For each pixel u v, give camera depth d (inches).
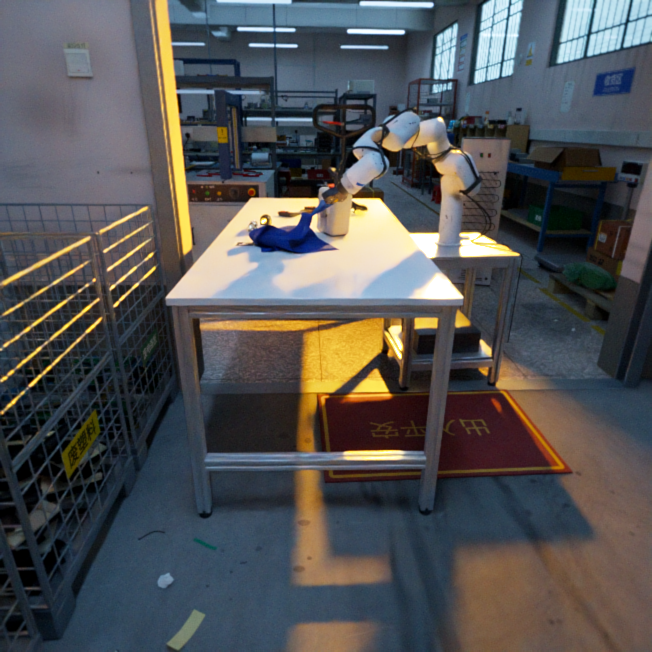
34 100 69.85
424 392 86.62
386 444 72.43
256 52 521.56
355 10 406.71
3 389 77.62
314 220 85.95
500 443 72.95
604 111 177.82
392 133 66.51
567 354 102.41
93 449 52.62
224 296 47.84
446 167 77.30
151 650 44.15
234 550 54.57
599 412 81.73
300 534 56.79
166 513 59.62
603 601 49.18
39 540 45.82
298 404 83.07
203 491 57.28
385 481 65.38
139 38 64.57
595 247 133.88
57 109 70.43
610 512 60.55
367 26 411.65
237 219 86.07
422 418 78.94
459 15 344.75
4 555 36.96
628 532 57.59
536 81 230.19
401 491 63.63
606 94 176.33
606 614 47.87
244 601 48.76
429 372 94.32
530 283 148.38
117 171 74.13
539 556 54.24
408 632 45.96
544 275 156.50
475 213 137.79
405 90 534.85
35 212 75.96
